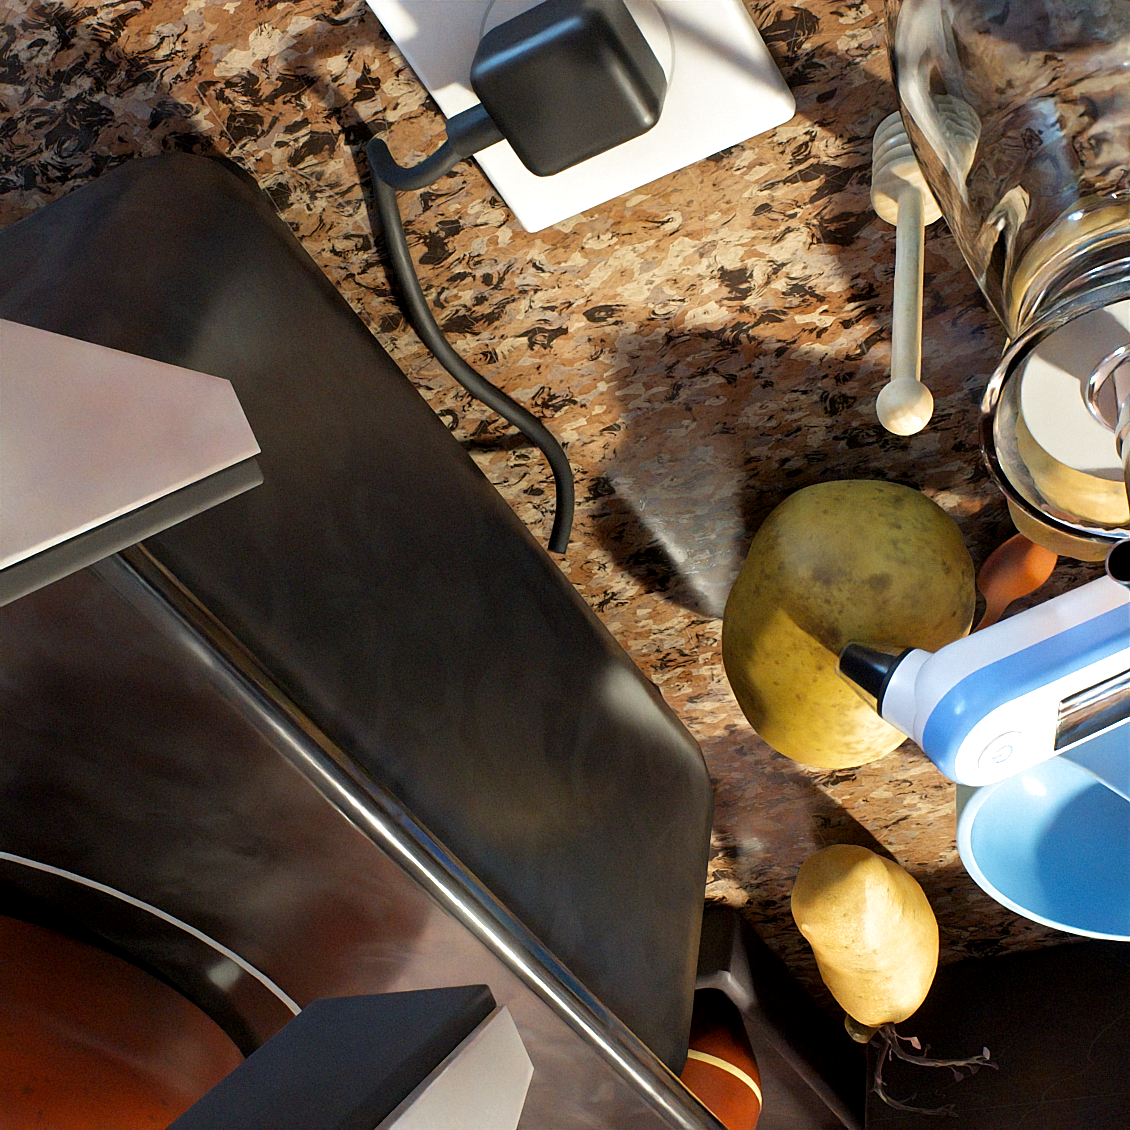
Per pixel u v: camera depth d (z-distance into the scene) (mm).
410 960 414
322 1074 117
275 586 401
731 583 565
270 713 353
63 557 101
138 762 370
